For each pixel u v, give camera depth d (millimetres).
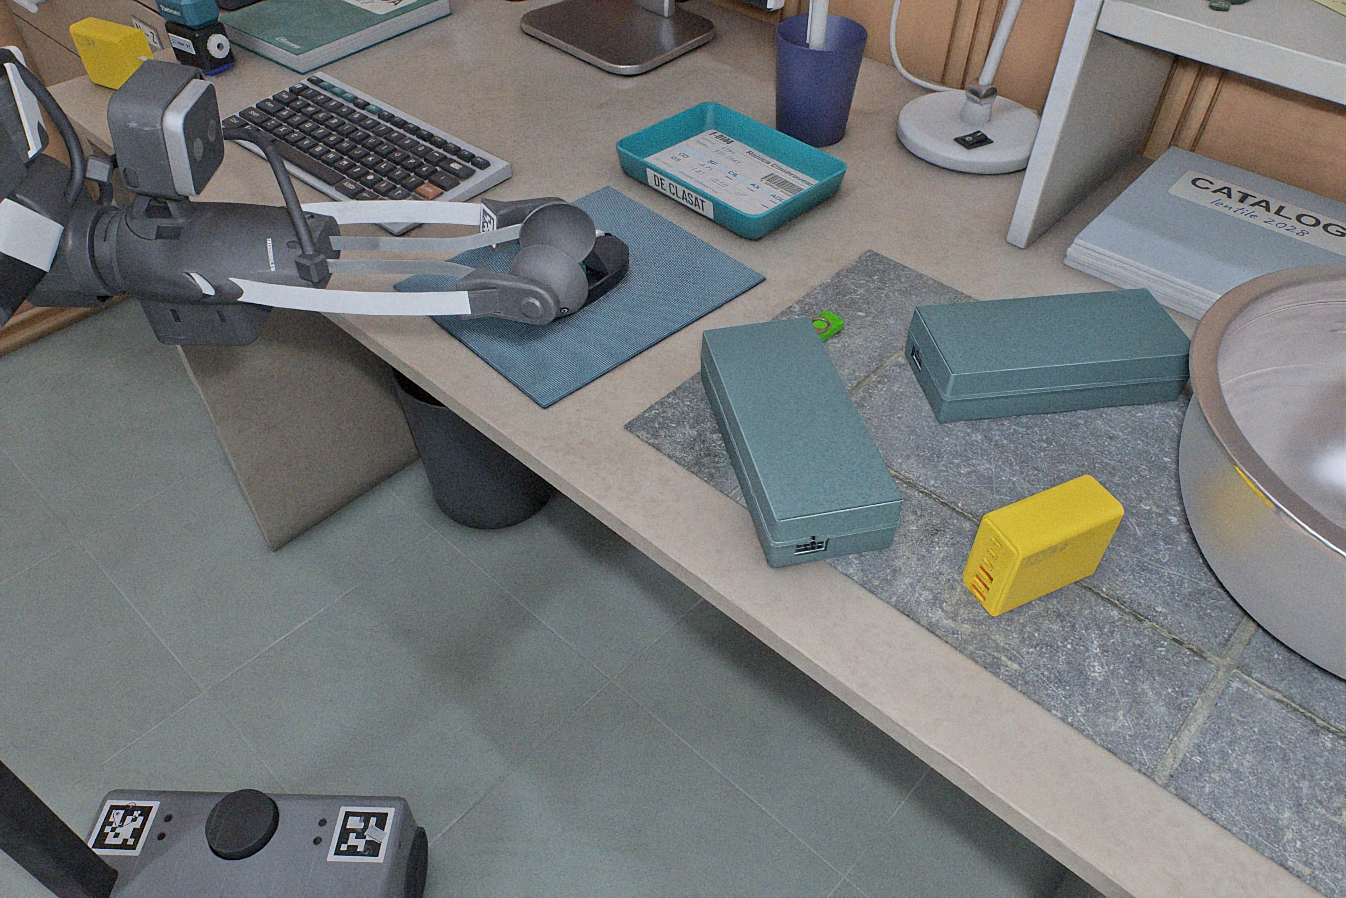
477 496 1488
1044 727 490
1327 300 556
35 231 445
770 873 1176
